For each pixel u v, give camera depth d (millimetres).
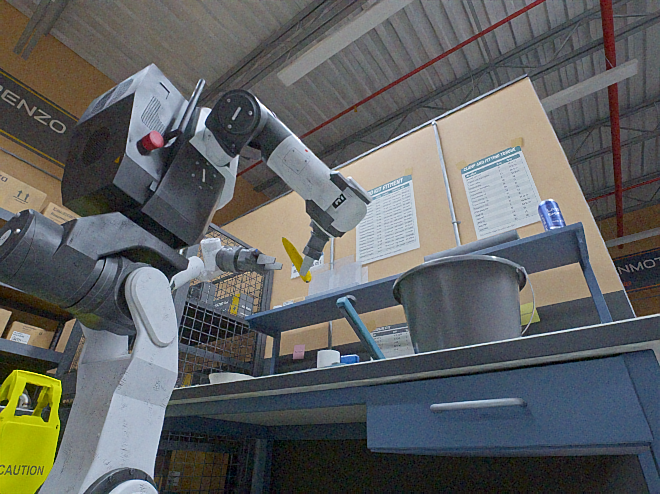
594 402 498
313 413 1203
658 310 4777
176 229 701
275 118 763
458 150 1821
